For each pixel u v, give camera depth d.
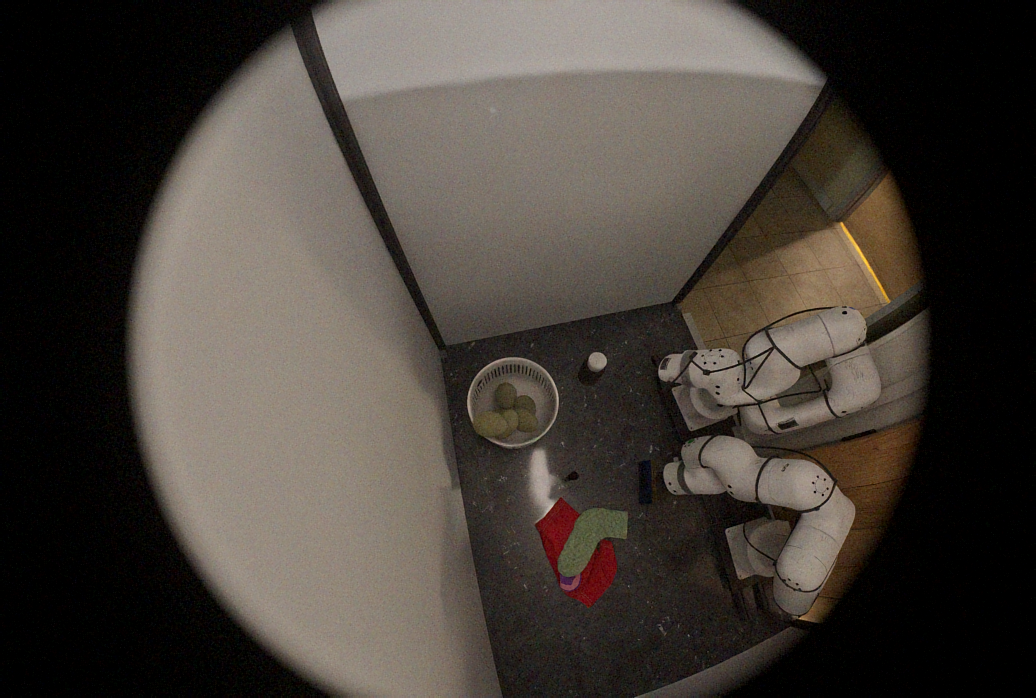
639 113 0.490
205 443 0.137
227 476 0.146
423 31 0.334
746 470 0.587
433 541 0.502
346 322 0.348
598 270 0.868
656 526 0.873
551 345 1.068
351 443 0.301
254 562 0.147
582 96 0.449
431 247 0.656
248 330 0.187
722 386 0.635
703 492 0.712
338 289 0.342
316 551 0.205
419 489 0.495
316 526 0.213
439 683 0.347
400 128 0.433
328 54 0.327
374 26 0.315
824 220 2.350
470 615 0.624
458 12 0.325
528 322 1.042
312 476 0.224
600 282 0.925
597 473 0.923
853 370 0.555
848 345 0.519
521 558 0.835
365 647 0.224
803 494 0.479
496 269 0.767
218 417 0.150
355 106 0.390
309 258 0.286
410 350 0.634
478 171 0.527
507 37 0.361
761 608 0.786
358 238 0.441
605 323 1.105
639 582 0.818
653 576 0.824
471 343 1.061
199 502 0.124
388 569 0.311
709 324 1.945
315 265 0.296
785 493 0.499
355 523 0.270
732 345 1.897
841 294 2.081
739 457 0.599
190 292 0.144
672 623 0.779
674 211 0.721
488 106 0.435
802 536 0.480
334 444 0.268
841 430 0.695
